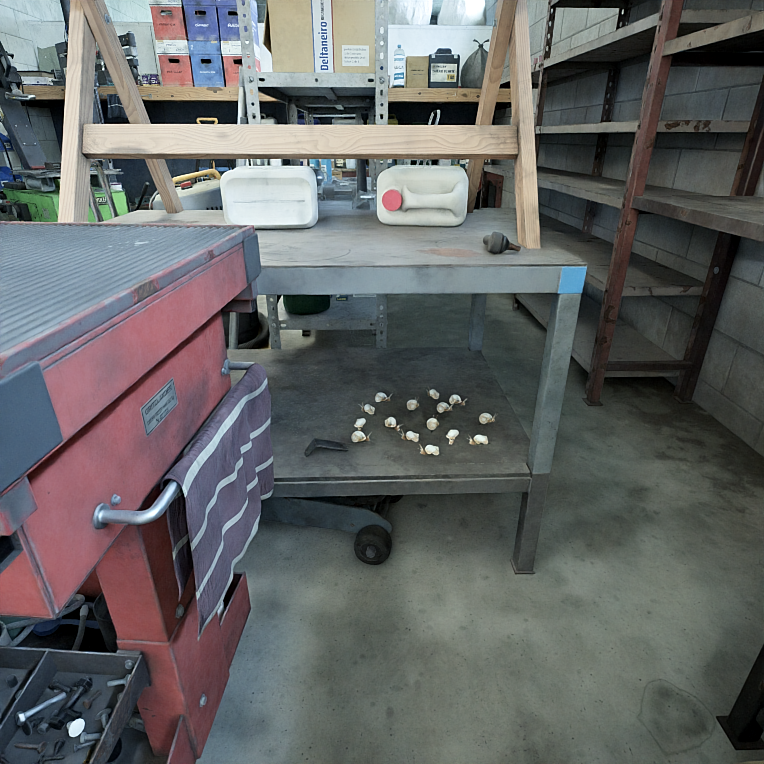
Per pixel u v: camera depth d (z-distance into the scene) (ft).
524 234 3.371
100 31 3.504
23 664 2.117
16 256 1.749
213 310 1.886
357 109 9.981
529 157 3.414
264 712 3.039
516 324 9.339
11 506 0.976
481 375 5.075
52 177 11.460
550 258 3.072
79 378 1.142
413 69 14.019
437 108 16.153
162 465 1.827
